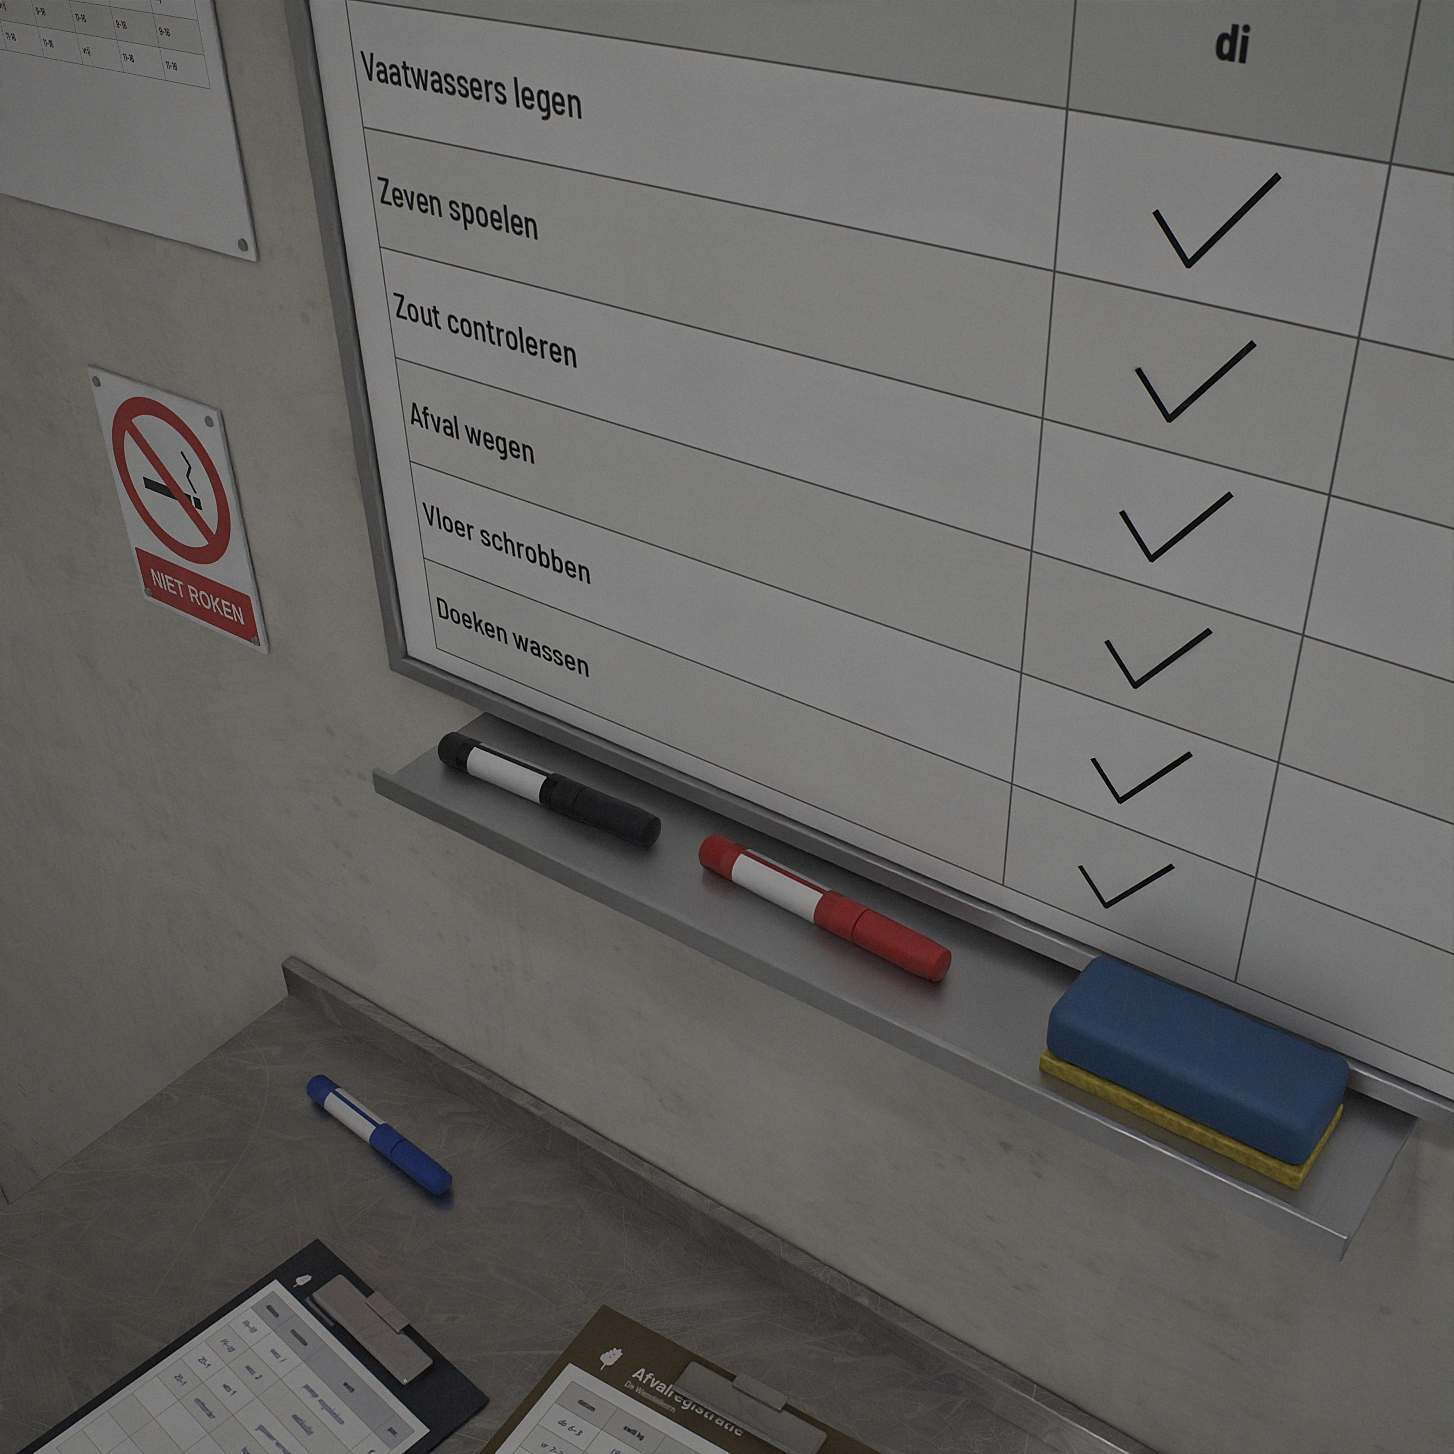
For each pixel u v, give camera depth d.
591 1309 0.999
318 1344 0.979
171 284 0.918
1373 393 0.533
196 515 1.006
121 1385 0.959
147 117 0.856
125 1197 1.075
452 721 0.955
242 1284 1.019
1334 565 0.570
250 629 1.031
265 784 1.122
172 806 1.223
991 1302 0.911
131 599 1.113
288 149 0.808
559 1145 1.087
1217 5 0.504
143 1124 1.125
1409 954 0.626
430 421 0.820
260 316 0.883
